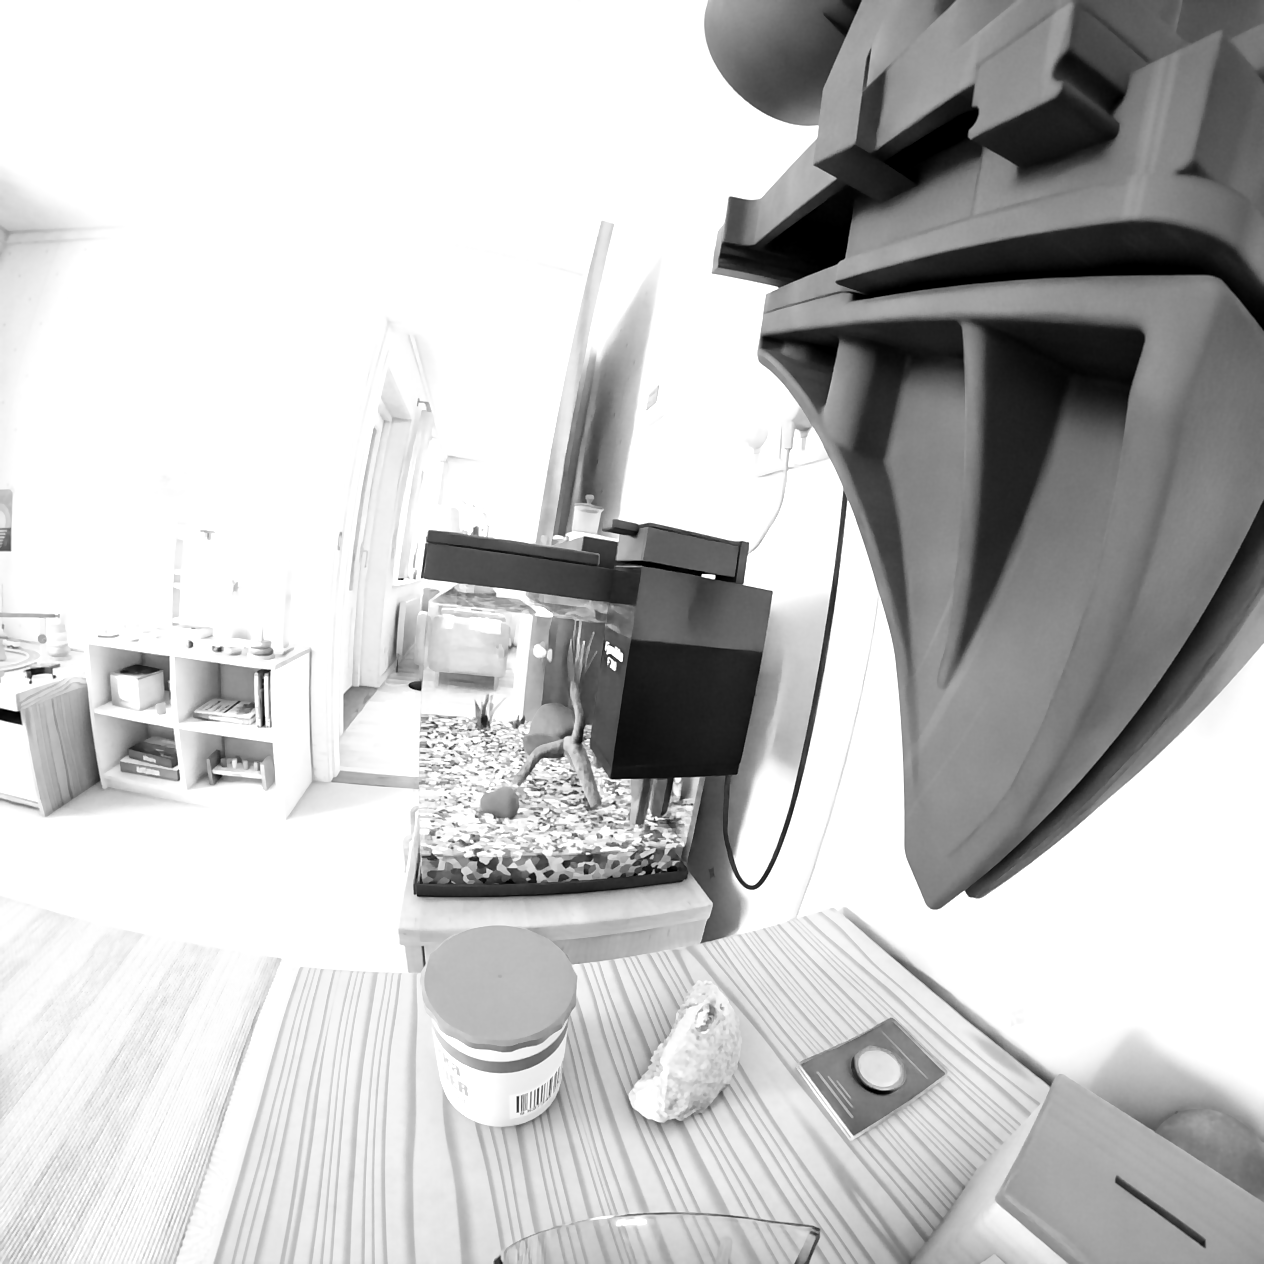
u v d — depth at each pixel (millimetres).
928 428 58
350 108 695
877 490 68
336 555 1547
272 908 881
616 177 1092
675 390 863
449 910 360
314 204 1081
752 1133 136
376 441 2684
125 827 868
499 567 354
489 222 1334
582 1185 106
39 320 749
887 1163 110
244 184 870
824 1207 94
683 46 581
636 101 773
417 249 1417
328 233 1248
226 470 1310
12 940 347
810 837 387
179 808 1087
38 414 852
